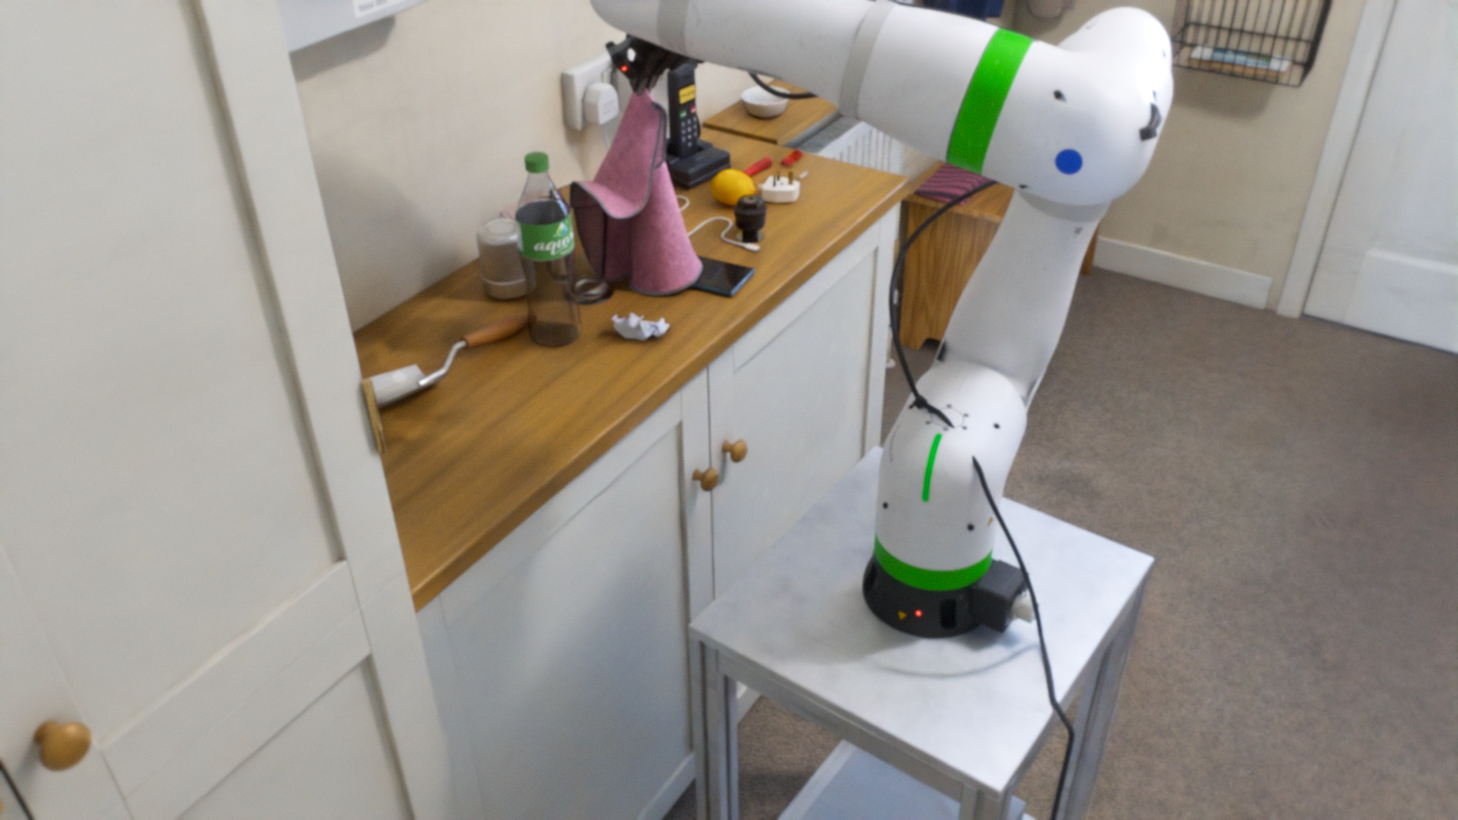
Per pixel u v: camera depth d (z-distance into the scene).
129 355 0.787
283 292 0.869
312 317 0.899
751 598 1.432
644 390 1.452
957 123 1.046
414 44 1.512
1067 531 1.523
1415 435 2.857
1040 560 1.480
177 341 0.815
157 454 0.829
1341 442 2.838
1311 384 3.034
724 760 1.516
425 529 1.250
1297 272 3.226
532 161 1.403
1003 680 1.324
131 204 0.756
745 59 1.115
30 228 0.706
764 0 1.086
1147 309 3.340
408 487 1.307
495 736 1.426
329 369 0.930
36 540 0.771
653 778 1.850
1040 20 3.278
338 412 0.952
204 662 0.922
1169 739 2.139
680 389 1.534
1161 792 2.049
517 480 1.314
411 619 1.111
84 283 0.745
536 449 1.359
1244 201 3.224
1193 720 2.173
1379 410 2.940
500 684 1.400
